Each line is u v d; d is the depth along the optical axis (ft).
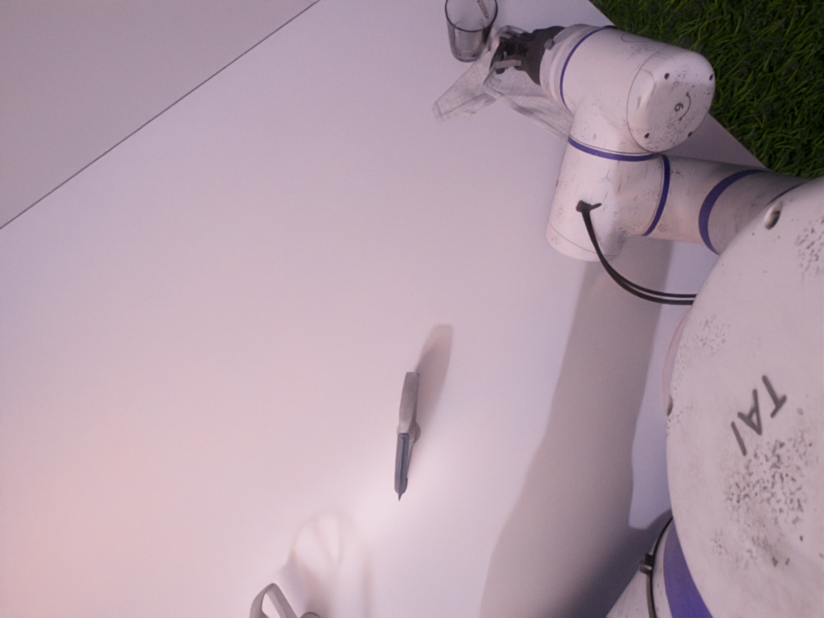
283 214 2.968
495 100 3.065
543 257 2.893
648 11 6.077
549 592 2.560
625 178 2.032
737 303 0.537
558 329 2.813
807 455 0.407
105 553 2.629
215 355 2.816
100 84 2.703
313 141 3.053
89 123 2.837
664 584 0.701
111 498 2.681
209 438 2.731
